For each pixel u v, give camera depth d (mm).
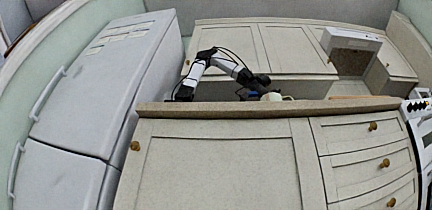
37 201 308
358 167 388
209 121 558
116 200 401
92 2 968
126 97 600
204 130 538
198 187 429
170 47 1077
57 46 727
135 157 492
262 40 1323
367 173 366
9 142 383
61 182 373
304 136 482
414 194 215
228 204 391
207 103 557
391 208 252
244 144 501
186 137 527
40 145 464
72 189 362
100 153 445
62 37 757
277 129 512
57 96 644
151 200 409
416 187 228
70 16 792
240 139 513
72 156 436
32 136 497
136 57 751
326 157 426
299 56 1162
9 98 414
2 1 886
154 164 482
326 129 493
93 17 1006
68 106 590
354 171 384
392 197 277
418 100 438
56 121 540
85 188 367
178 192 423
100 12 1073
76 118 541
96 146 459
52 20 644
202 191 421
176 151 506
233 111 531
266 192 400
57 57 736
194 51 1297
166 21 996
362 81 1312
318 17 1704
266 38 1333
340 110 498
